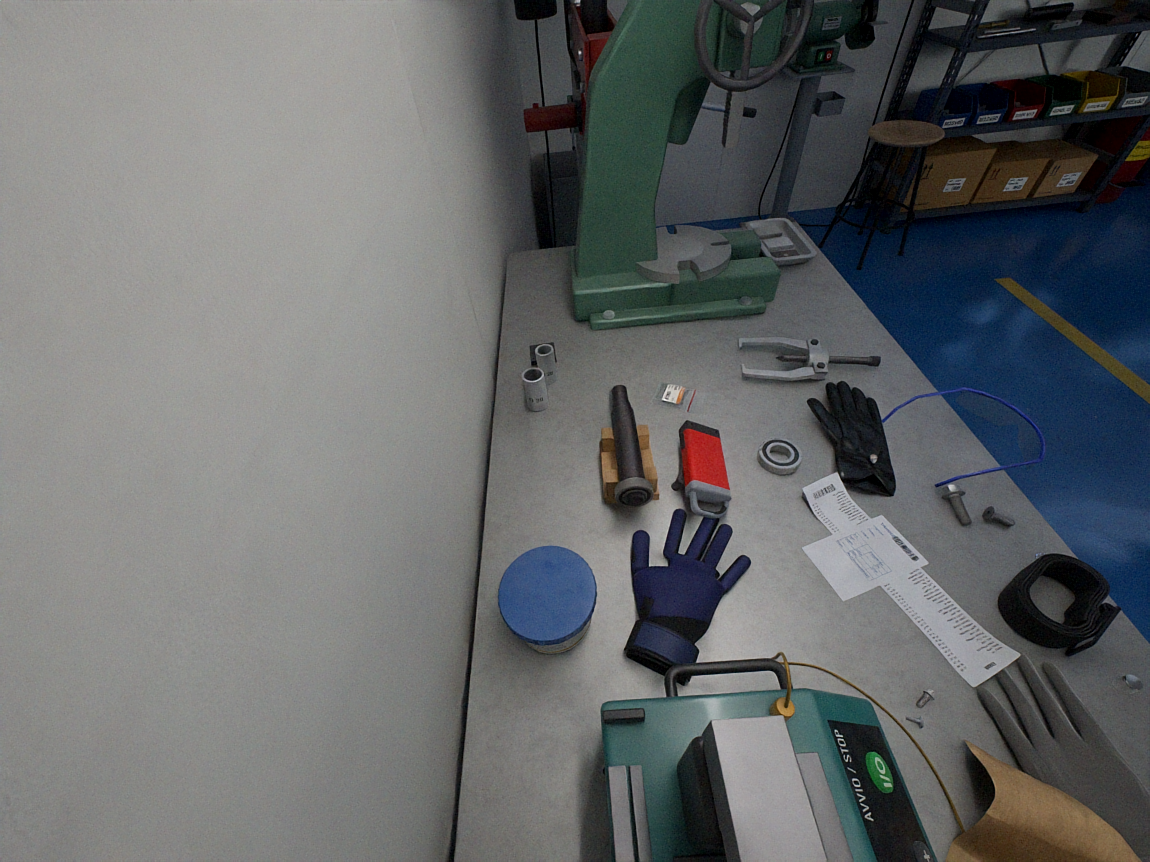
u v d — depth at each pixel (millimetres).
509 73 1965
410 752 419
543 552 571
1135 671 499
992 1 2413
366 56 466
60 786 155
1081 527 1535
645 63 725
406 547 452
